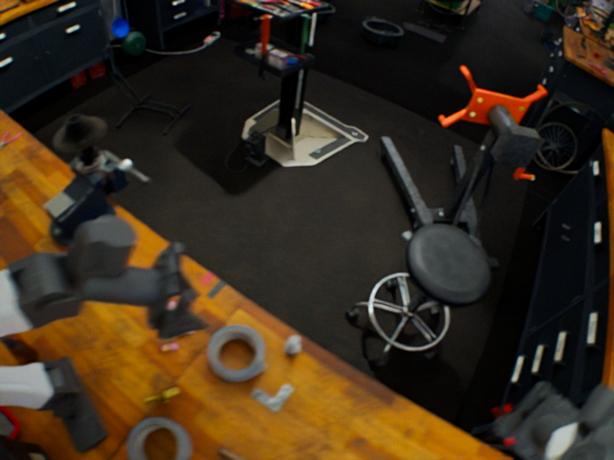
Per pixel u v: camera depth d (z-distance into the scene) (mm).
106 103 2502
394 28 3686
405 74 3243
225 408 657
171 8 2860
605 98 2312
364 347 1625
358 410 684
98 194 835
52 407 507
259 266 1820
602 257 1168
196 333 742
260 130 2414
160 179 2091
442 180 2376
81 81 2612
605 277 1083
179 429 582
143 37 2806
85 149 760
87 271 383
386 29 3765
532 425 416
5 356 634
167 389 627
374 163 2386
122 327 724
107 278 425
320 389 703
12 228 827
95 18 2293
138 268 469
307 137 2447
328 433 650
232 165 2223
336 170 2300
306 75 2052
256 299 1710
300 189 2164
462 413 1472
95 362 669
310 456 620
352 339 1643
